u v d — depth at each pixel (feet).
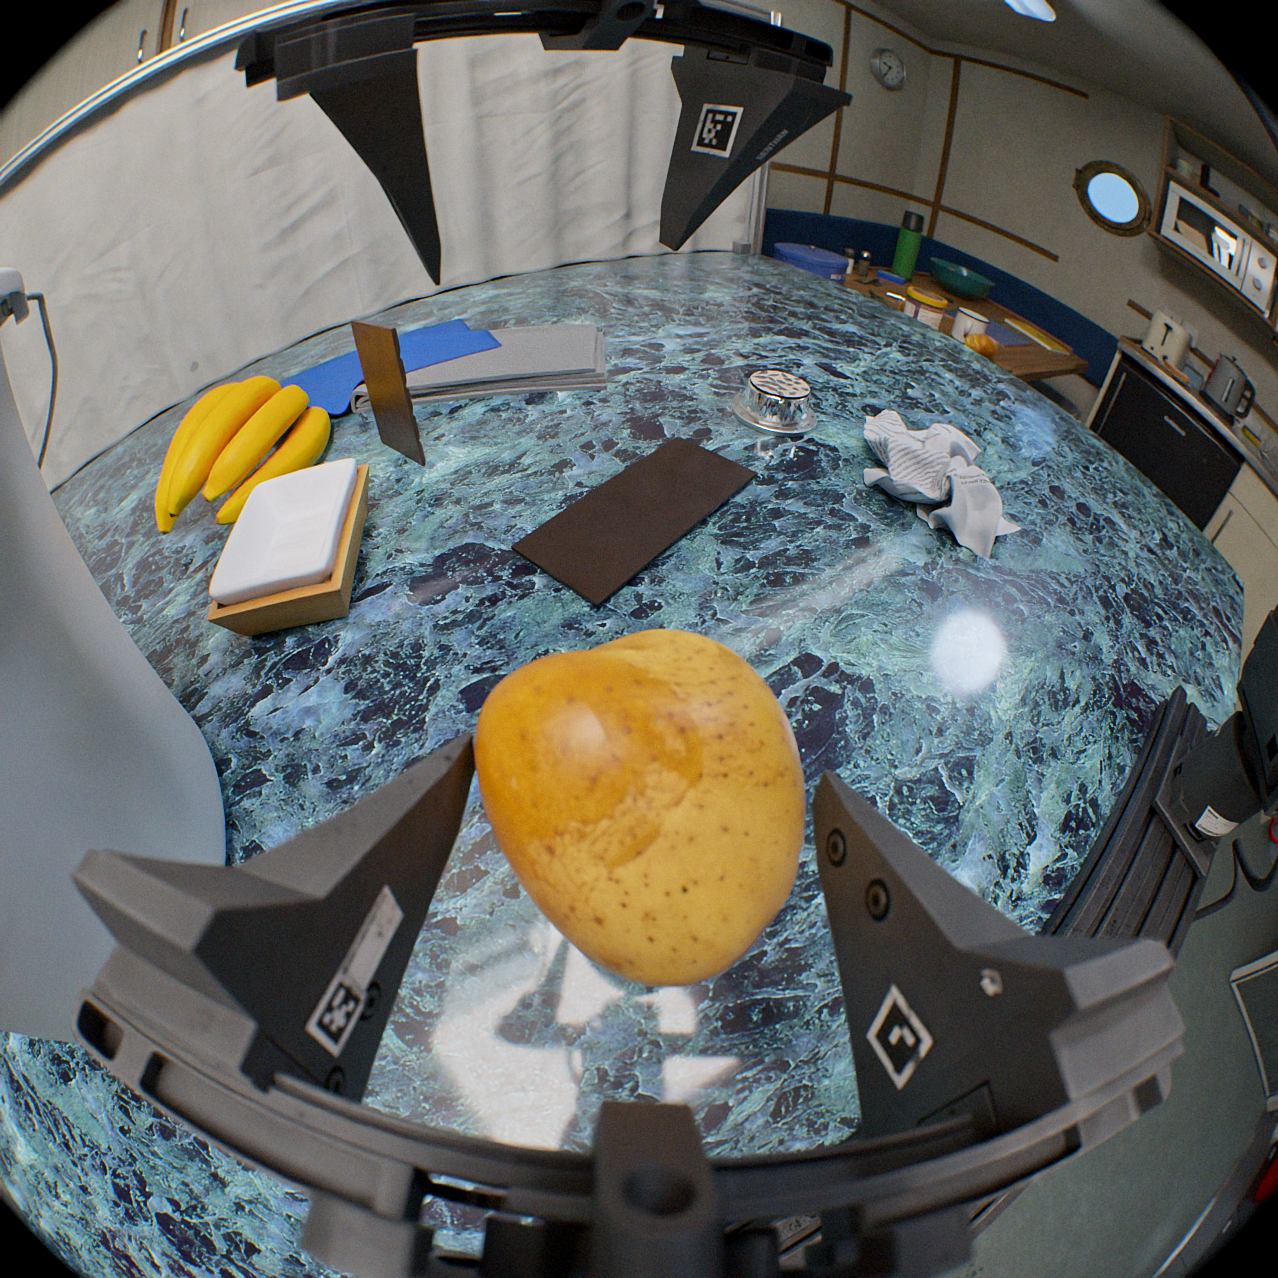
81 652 0.385
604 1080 0.548
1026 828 0.746
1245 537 2.789
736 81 0.294
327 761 0.802
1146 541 1.304
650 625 0.987
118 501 1.319
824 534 1.157
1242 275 1.455
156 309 1.377
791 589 1.051
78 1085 0.300
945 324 3.506
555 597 1.022
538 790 0.316
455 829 0.344
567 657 0.357
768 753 0.356
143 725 0.509
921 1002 0.215
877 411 1.556
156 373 1.625
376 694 0.884
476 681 0.907
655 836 0.312
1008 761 0.826
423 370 1.521
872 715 0.884
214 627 0.964
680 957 0.310
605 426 1.397
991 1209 0.293
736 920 0.315
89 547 1.169
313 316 2.036
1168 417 3.147
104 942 0.335
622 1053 0.572
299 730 0.833
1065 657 0.973
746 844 0.323
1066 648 0.989
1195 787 0.569
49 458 1.377
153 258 1.178
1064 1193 1.399
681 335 1.846
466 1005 0.599
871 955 0.270
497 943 0.656
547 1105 0.521
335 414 1.457
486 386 1.499
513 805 0.326
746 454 1.334
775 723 0.379
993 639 0.995
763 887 0.328
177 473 0.977
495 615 0.993
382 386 1.156
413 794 0.288
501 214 2.170
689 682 0.358
